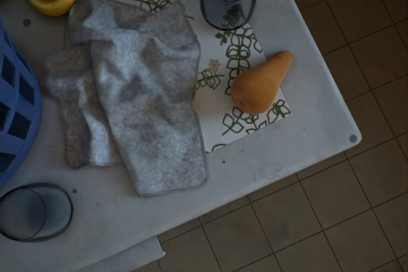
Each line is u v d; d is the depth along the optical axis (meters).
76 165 0.574
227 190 0.570
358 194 1.406
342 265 1.380
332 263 1.381
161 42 0.571
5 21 0.603
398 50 1.462
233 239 1.395
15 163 0.545
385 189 1.407
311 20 1.479
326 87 0.585
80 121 0.582
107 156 0.572
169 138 0.568
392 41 1.466
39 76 0.593
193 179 0.570
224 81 0.587
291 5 0.600
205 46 0.593
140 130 0.574
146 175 0.561
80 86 0.567
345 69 1.456
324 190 1.409
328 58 1.462
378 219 1.395
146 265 1.389
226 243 1.394
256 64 0.589
